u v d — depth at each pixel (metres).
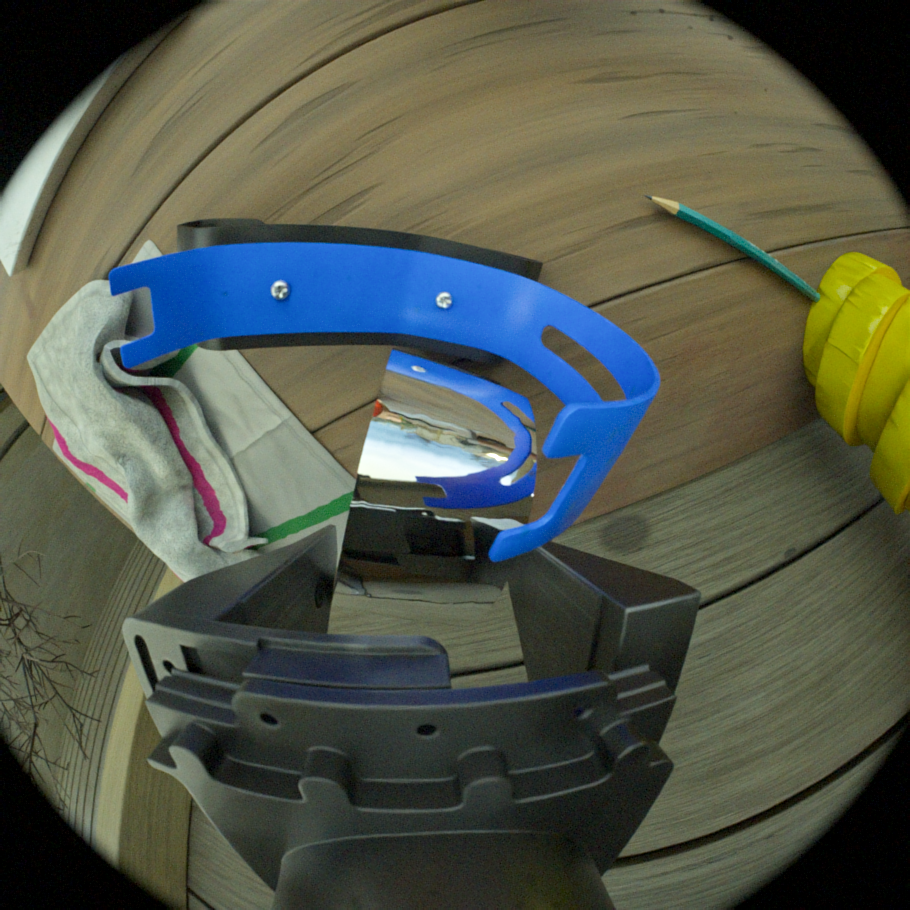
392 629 0.283
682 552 0.212
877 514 0.126
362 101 0.087
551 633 0.084
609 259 0.134
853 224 0.083
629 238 0.127
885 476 0.090
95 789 0.288
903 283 0.090
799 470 0.191
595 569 0.077
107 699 0.525
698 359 0.167
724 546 0.197
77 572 0.935
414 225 0.126
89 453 0.179
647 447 0.210
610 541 0.249
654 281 0.139
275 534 0.261
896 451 0.078
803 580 0.146
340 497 0.232
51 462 0.927
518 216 0.124
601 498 0.241
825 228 0.094
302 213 0.118
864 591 0.109
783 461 0.205
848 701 0.078
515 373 0.176
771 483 0.201
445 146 0.103
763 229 0.109
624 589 0.064
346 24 0.058
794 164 0.076
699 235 0.120
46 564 0.786
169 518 0.197
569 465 0.219
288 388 0.177
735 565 0.183
